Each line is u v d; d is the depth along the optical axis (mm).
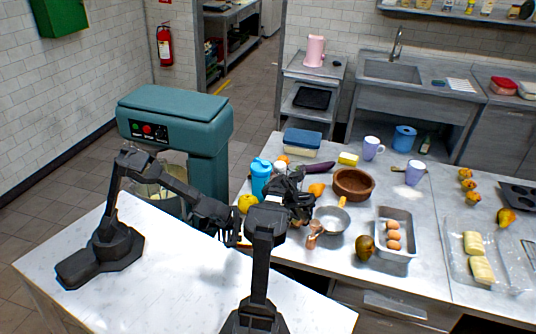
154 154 1696
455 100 2714
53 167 2998
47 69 2741
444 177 1711
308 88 3509
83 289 1074
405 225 1404
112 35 3389
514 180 1720
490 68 3088
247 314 888
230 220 1126
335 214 1407
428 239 1352
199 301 1062
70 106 3054
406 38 3179
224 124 1520
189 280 1123
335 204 1501
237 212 1196
